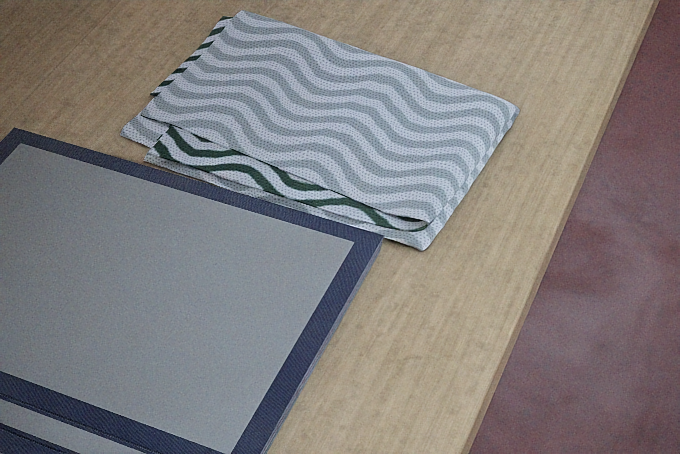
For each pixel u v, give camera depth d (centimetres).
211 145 61.9
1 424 49.6
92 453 48.5
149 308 53.9
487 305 54.6
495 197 59.5
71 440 49.0
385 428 49.9
